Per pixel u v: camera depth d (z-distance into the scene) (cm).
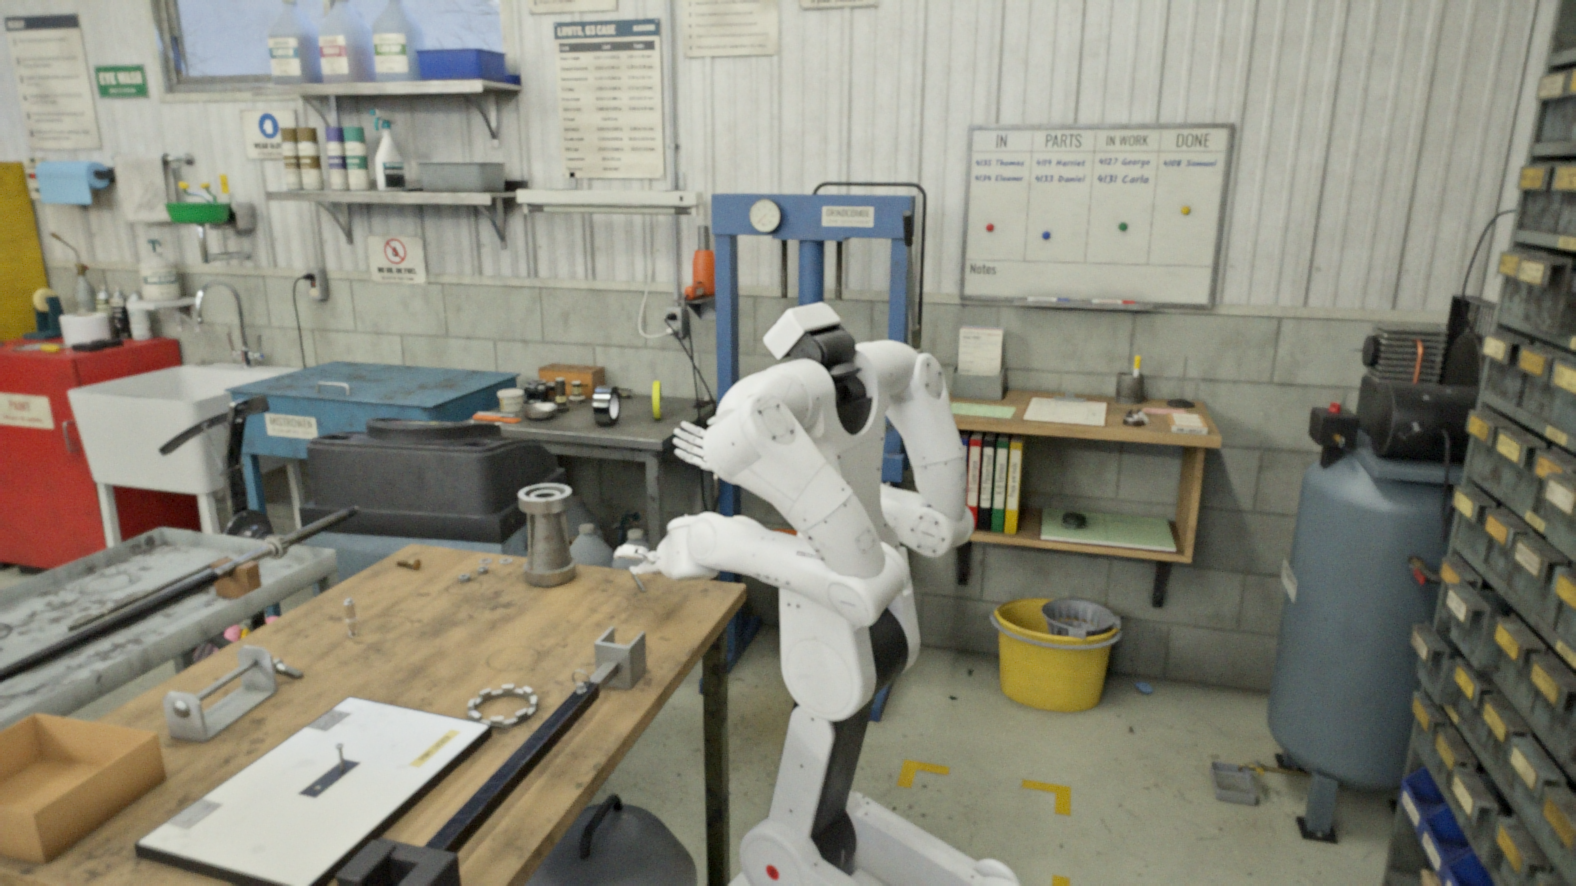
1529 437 175.0
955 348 314.7
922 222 281.3
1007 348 310.1
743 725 295.3
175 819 117.2
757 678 322.7
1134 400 293.1
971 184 299.0
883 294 316.5
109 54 376.5
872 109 303.1
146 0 364.8
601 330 347.9
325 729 136.1
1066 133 287.9
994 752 282.2
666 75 318.3
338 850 112.2
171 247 392.0
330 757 129.9
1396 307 277.6
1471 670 189.3
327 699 147.5
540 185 340.8
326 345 382.6
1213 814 255.4
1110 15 278.4
